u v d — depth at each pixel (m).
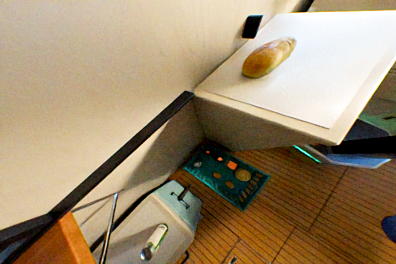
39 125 0.113
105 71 0.124
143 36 0.128
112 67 0.126
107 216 0.472
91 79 0.119
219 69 0.287
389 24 0.230
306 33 0.272
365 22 0.246
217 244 0.783
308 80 0.215
